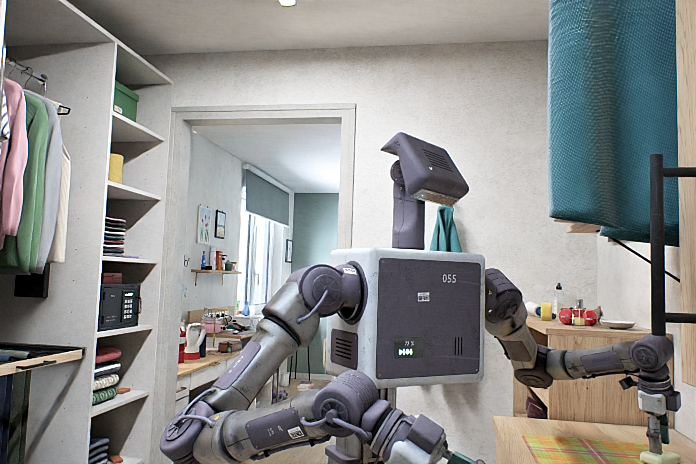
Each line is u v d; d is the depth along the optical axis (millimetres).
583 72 580
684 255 508
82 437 2186
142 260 2601
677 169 484
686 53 512
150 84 2829
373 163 2621
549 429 1532
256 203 5726
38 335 2257
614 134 591
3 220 1858
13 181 1863
